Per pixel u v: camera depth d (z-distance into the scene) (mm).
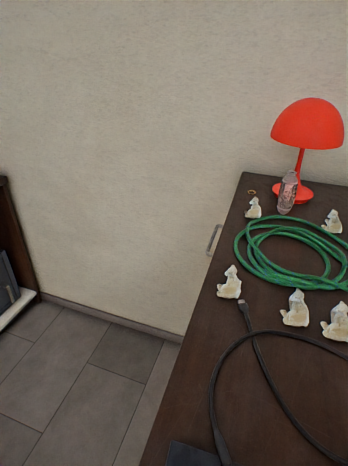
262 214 667
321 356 369
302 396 327
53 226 1324
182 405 318
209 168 934
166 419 306
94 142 1031
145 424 1119
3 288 1421
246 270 506
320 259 533
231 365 358
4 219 1361
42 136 1096
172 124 904
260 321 414
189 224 1067
